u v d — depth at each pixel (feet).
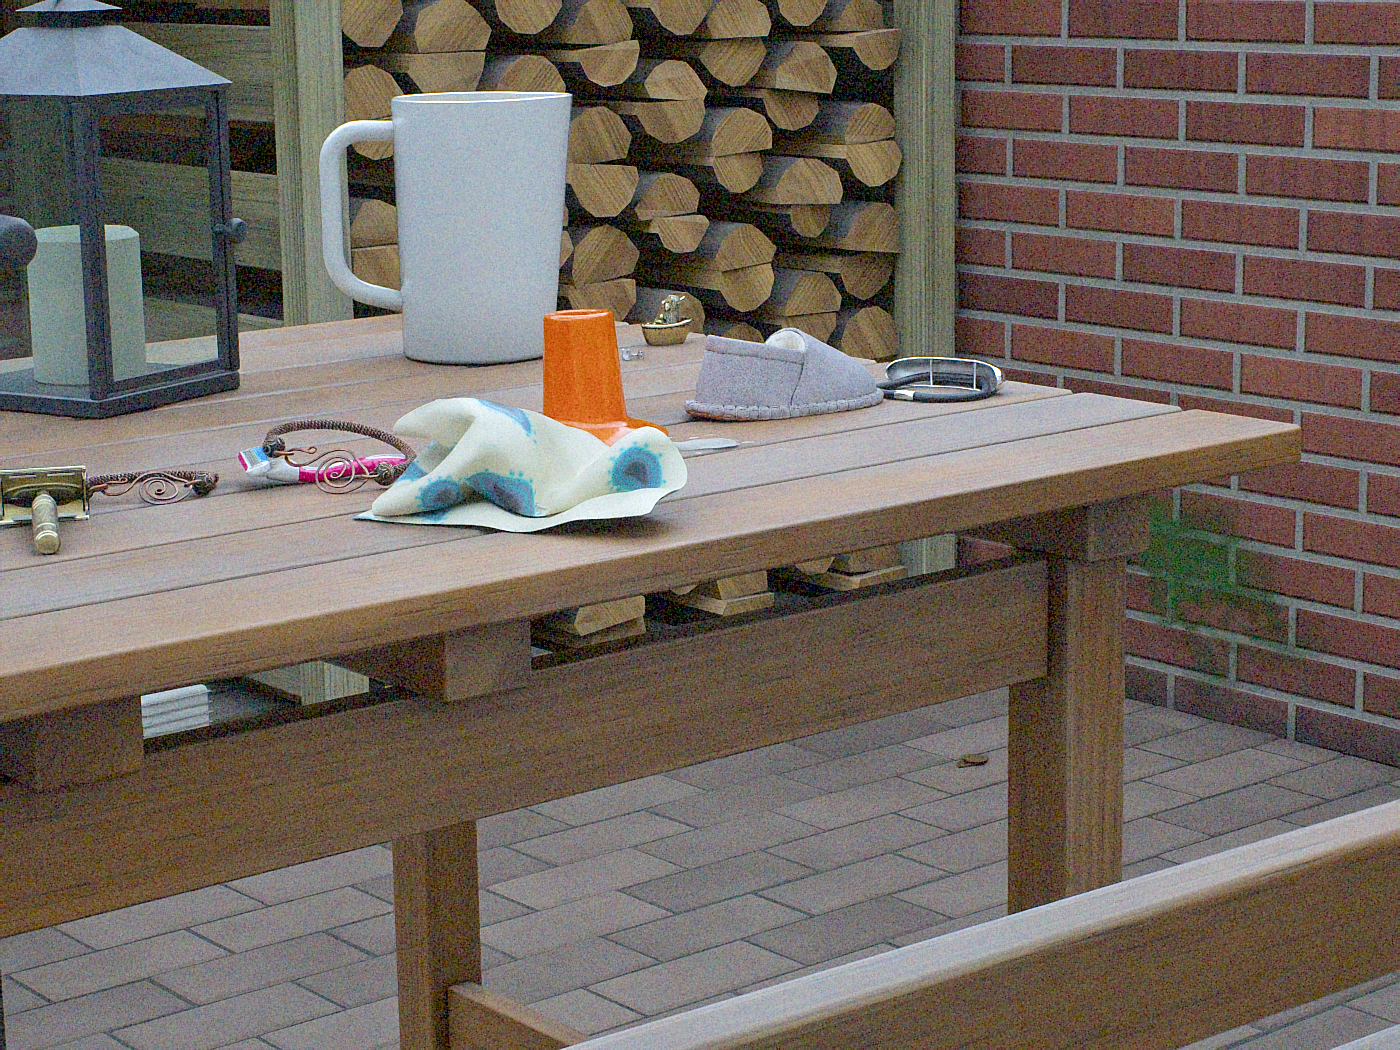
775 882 10.344
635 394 5.793
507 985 9.372
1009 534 5.282
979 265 13.016
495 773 4.478
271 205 11.020
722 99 12.592
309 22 10.610
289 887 10.361
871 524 4.657
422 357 6.239
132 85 5.597
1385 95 11.183
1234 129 11.780
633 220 12.101
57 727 3.874
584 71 11.604
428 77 11.155
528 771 4.518
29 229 4.606
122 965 9.616
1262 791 11.311
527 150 6.156
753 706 4.801
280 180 10.819
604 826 11.020
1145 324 12.302
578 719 4.567
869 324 12.877
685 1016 1.617
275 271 11.507
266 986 9.421
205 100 5.783
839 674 4.916
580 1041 6.715
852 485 4.828
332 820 4.296
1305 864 1.896
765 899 10.178
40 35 5.660
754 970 9.468
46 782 3.876
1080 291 12.564
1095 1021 1.853
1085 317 12.563
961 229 13.072
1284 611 11.939
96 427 5.517
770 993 1.650
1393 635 11.525
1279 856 1.891
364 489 4.866
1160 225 12.158
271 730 4.204
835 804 11.224
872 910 10.019
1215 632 12.246
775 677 4.823
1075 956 1.780
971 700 12.675
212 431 5.451
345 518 4.630
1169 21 11.962
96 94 5.494
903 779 11.535
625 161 12.611
